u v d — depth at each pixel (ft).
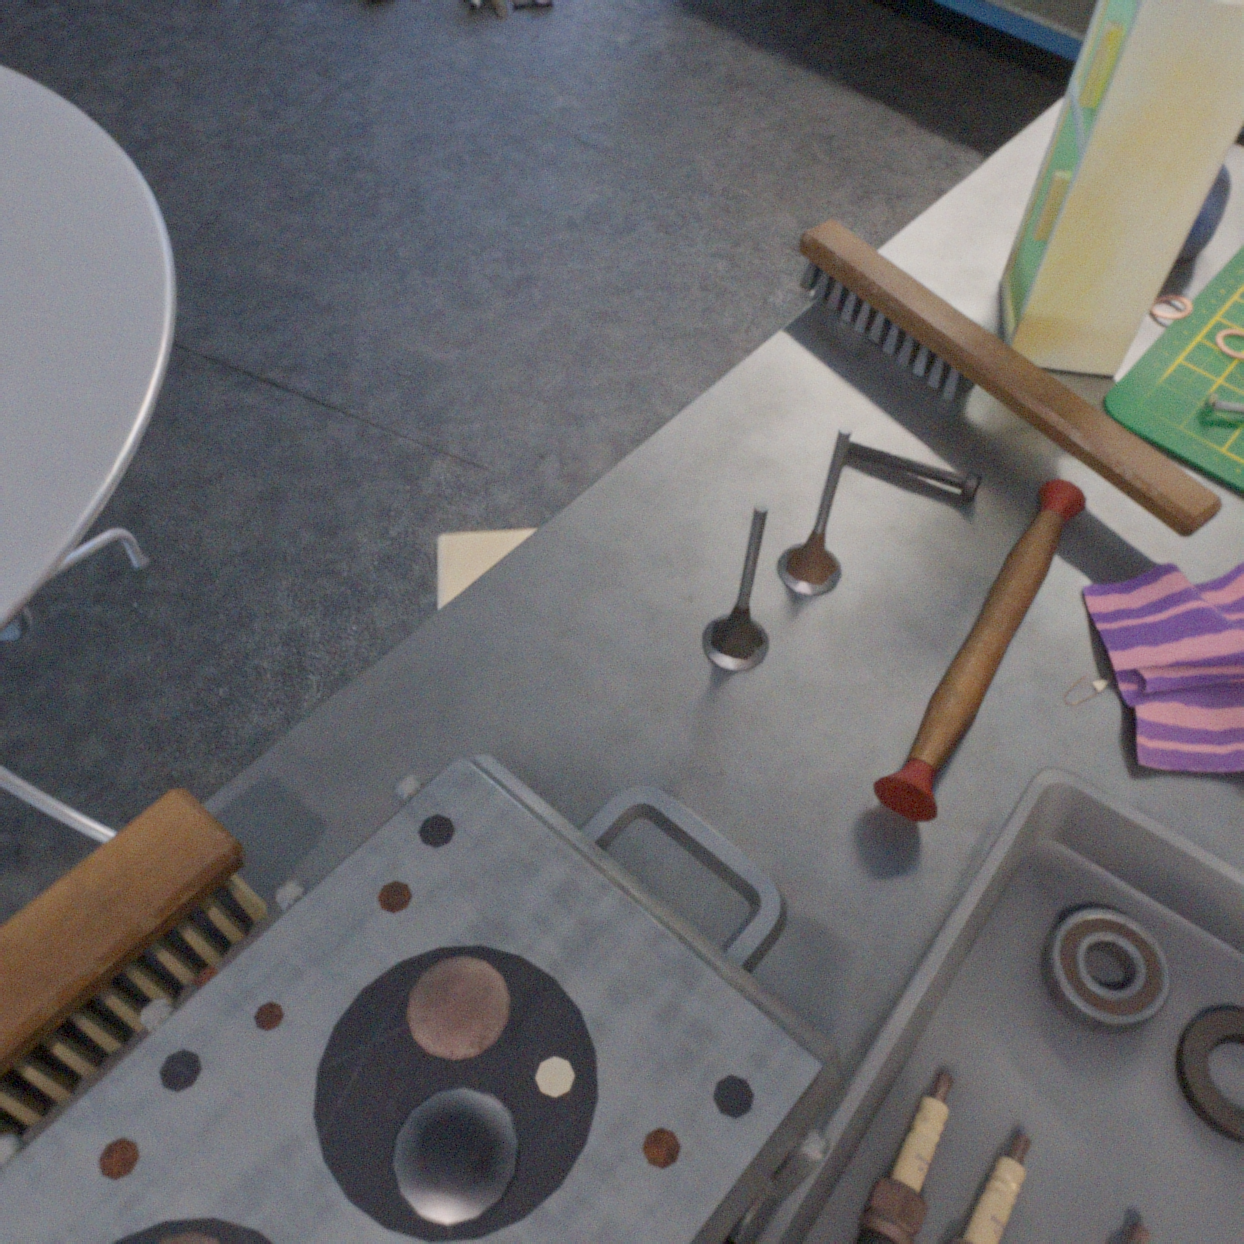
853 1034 1.472
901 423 2.094
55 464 2.579
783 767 1.687
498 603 1.838
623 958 1.046
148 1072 0.978
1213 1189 1.372
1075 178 1.870
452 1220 0.918
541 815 1.153
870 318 2.208
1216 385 2.159
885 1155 1.382
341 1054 0.990
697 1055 1.000
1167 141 1.796
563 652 1.789
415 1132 0.954
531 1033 1.005
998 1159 1.355
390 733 1.698
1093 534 1.959
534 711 1.727
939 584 1.888
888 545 1.931
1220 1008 1.496
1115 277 2.004
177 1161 0.939
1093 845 1.584
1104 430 1.926
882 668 1.791
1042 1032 1.471
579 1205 0.930
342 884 1.078
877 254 2.171
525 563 1.885
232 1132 0.953
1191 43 1.673
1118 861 1.573
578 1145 0.955
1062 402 1.960
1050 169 2.062
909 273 2.336
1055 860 1.606
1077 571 1.912
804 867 1.599
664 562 1.896
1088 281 2.019
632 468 2.011
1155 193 1.868
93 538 5.075
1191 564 1.928
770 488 1.995
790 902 1.570
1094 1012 1.442
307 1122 0.959
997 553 1.929
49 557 2.434
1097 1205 1.359
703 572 1.886
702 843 1.207
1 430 2.632
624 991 1.029
